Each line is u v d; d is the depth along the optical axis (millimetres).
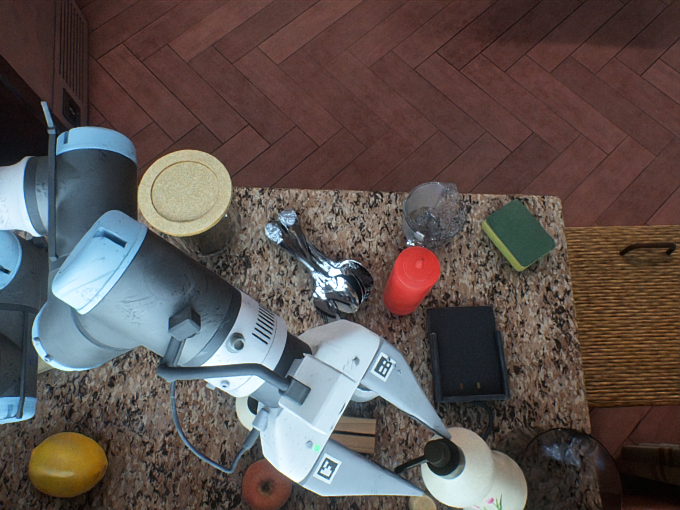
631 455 1486
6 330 553
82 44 1953
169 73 1978
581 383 735
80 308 295
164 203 668
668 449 1324
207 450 700
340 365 378
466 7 2101
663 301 1047
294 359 354
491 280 784
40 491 681
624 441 1555
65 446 641
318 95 1952
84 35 1977
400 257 629
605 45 2045
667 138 1907
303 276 783
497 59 2017
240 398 602
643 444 1524
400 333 756
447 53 2023
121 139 413
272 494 634
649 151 1888
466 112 1934
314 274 765
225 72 1982
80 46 1922
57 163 387
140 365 736
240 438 705
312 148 1876
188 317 294
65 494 632
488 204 826
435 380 712
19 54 1455
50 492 629
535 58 2020
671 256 1080
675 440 1558
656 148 1892
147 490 683
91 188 382
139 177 1830
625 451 1518
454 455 438
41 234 400
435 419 444
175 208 666
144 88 1954
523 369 741
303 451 366
